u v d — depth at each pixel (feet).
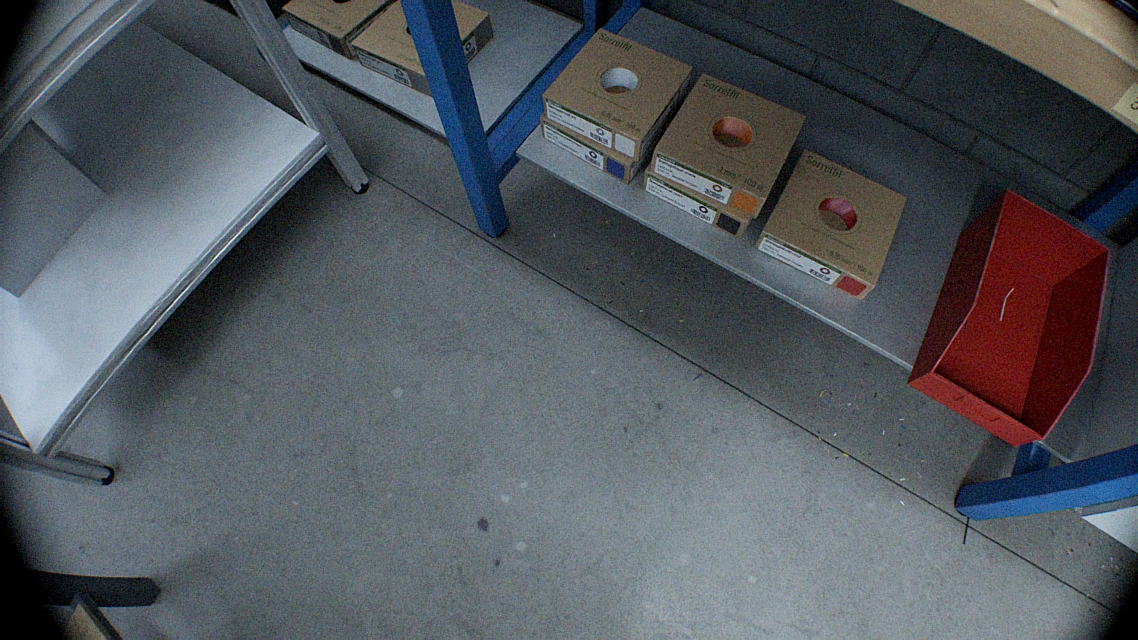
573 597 3.094
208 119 3.662
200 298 3.922
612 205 3.418
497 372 3.660
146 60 3.969
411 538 3.236
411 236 4.108
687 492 3.327
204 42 5.116
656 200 3.408
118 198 3.402
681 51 3.942
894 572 3.097
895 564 3.115
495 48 4.667
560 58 4.669
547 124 3.462
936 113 3.744
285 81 3.158
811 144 3.575
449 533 3.247
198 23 5.251
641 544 3.209
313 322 3.829
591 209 4.183
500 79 4.512
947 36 3.266
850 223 3.257
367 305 3.878
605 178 3.483
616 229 4.106
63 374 2.884
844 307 3.090
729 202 3.110
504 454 3.438
